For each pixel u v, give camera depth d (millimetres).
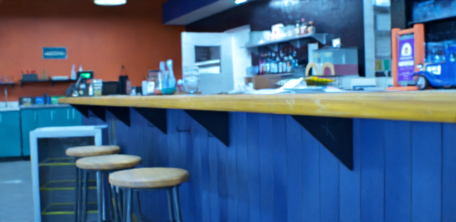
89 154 3184
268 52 7542
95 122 6078
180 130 3239
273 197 2338
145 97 3045
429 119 1100
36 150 3634
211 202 2993
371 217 1735
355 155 1802
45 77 9624
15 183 6822
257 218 2486
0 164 8832
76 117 9515
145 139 4177
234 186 2705
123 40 10392
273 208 2342
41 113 9273
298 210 2152
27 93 9715
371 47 5822
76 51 10044
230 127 2719
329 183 1947
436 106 1074
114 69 10340
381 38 6759
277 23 7504
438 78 1679
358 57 5904
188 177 2196
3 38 9515
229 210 2773
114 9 10302
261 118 2410
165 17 10538
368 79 2384
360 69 5883
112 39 10306
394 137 1621
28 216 4897
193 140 3210
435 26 4572
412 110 1138
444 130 1434
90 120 6370
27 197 5844
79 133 3659
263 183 2418
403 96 1166
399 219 1612
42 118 9282
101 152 3204
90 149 3275
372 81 2394
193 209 3263
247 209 2579
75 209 3421
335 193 1915
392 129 1628
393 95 1197
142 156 4281
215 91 9032
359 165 1784
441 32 4513
